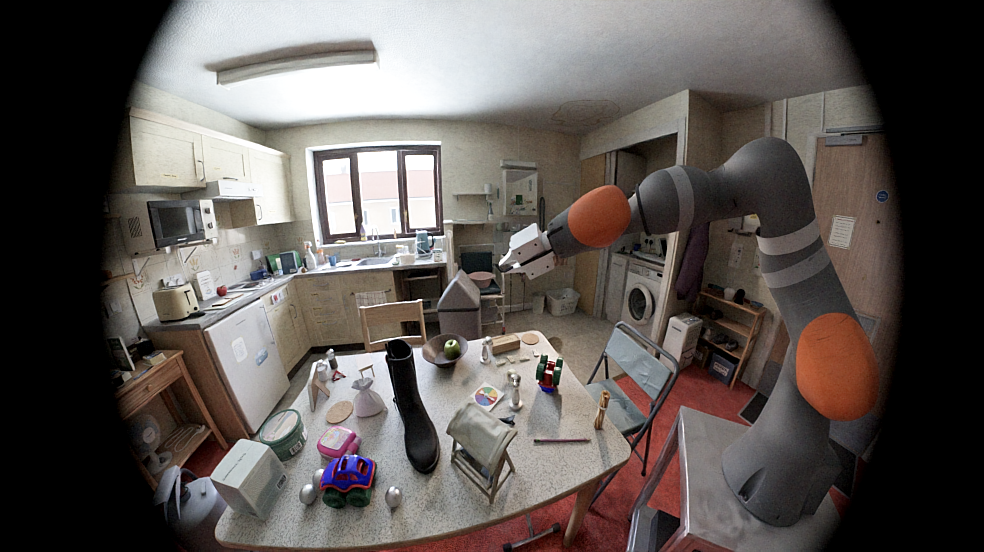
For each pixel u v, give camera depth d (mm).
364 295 1915
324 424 561
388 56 1154
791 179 233
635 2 735
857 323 170
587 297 3027
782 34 553
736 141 1431
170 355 623
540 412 674
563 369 875
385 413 642
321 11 696
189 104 817
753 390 1361
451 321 1753
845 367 171
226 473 258
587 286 3013
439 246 2640
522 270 595
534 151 2703
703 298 1925
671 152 2133
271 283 1430
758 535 237
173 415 672
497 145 2551
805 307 246
